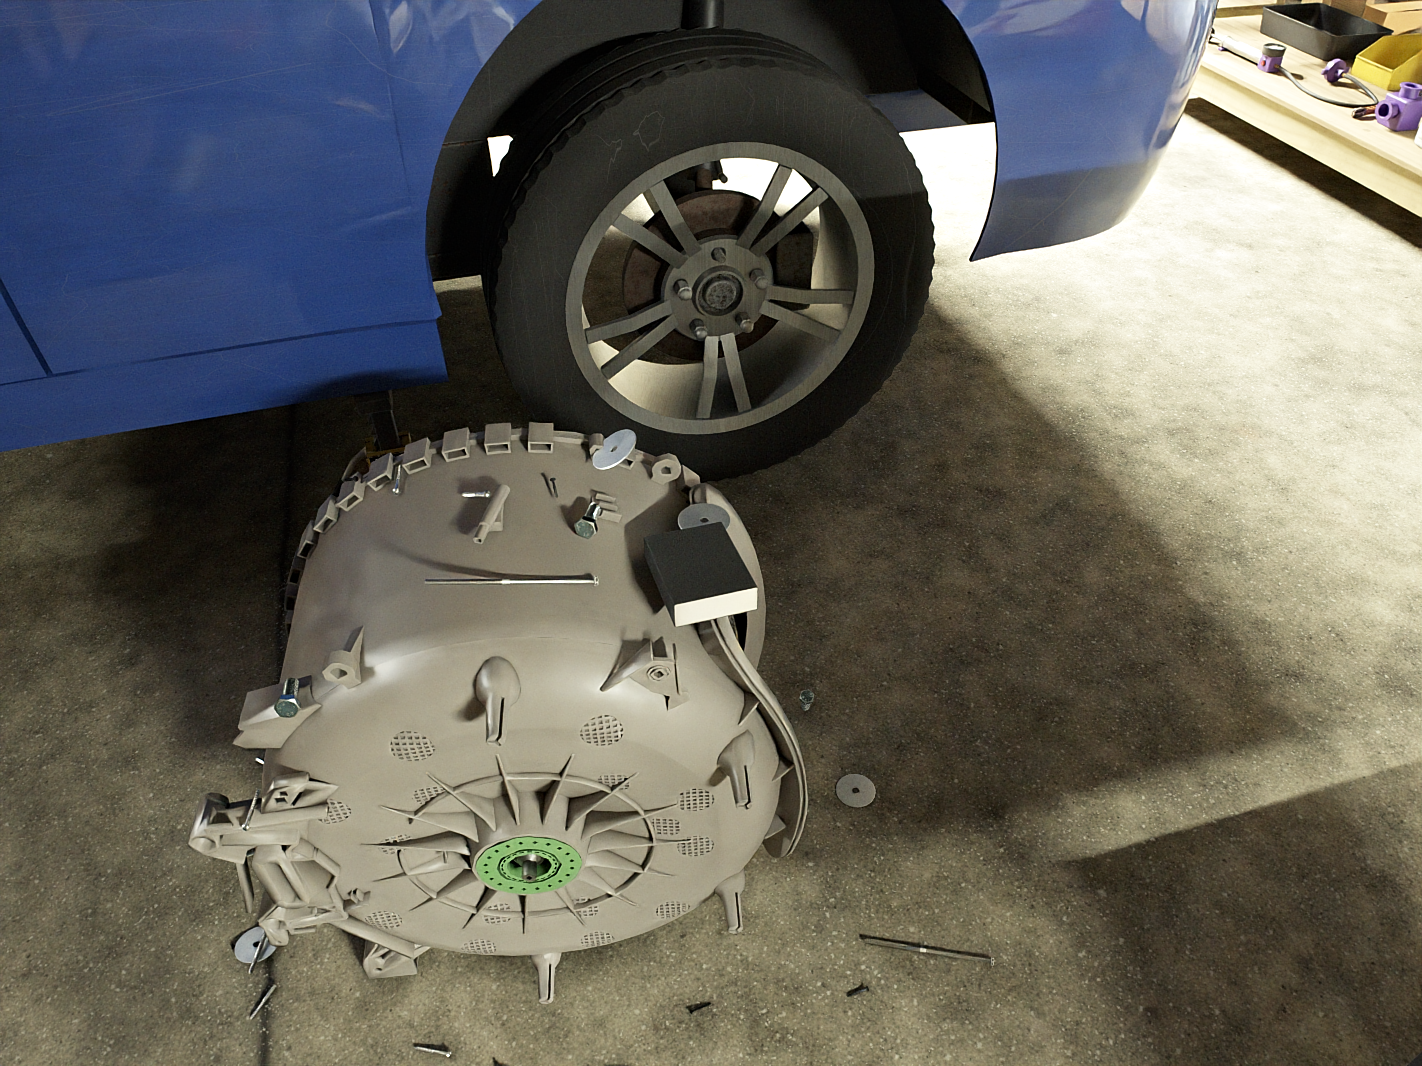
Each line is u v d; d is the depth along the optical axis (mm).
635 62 1260
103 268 1150
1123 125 1412
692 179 1472
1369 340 2144
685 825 971
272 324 1257
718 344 1534
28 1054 1093
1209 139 3000
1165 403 1979
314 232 1187
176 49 1025
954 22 1250
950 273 2388
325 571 999
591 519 932
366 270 1236
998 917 1199
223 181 1121
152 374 1264
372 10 1052
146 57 1022
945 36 1332
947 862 1254
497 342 1374
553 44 1394
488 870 958
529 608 866
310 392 1357
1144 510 1742
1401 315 2221
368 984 1151
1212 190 2725
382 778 875
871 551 1678
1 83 1002
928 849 1268
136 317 1202
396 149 1144
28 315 1164
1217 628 1535
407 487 1005
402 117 1124
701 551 925
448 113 1128
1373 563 1634
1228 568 1632
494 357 2147
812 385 1554
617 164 1243
